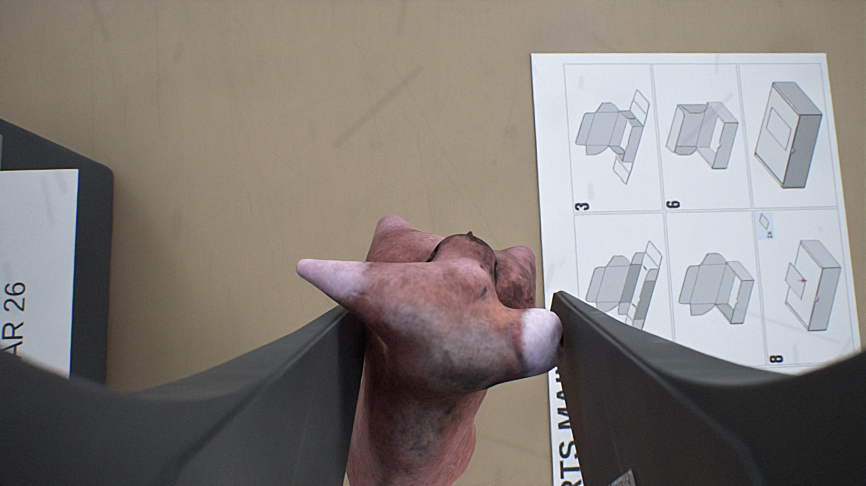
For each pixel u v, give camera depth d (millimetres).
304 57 238
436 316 110
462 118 238
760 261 236
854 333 234
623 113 241
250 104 235
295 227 229
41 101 231
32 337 147
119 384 219
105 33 236
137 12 237
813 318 234
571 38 244
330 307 226
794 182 240
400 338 110
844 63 249
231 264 227
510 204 234
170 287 224
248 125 234
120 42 235
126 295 223
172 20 237
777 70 246
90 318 208
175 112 233
